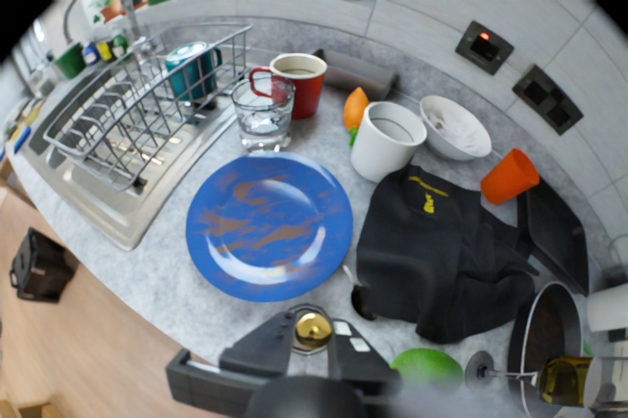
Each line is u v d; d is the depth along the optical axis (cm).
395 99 38.9
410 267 27.8
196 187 28.7
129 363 95.5
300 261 27.1
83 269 100.7
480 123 32.9
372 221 30.7
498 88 27.6
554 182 35.6
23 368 66.9
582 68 10.5
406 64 32.6
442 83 32.9
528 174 29.3
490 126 35.6
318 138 33.3
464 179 36.0
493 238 33.6
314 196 29.2
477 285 28.9
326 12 27.0
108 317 98.6
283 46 37.0
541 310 32.2
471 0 13.8
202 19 29.7
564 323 32.3
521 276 31.5
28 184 22.8
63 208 24.3
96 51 29.9
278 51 38.7
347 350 14.8
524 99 25.5
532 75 19.9
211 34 34.9
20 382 61.1
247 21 30.8
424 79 34.1
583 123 19.6
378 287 28.5
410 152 25.5
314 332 14.7
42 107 27.7
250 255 26.7
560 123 23.7
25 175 22.8
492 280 29.9
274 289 25.2
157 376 97.3
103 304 99.5
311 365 25.8
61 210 24.2
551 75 17.3
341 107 35.9
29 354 73.2
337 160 32.6
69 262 99.0
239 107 22.3
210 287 26.2
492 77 26.3
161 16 26.8
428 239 30.7
